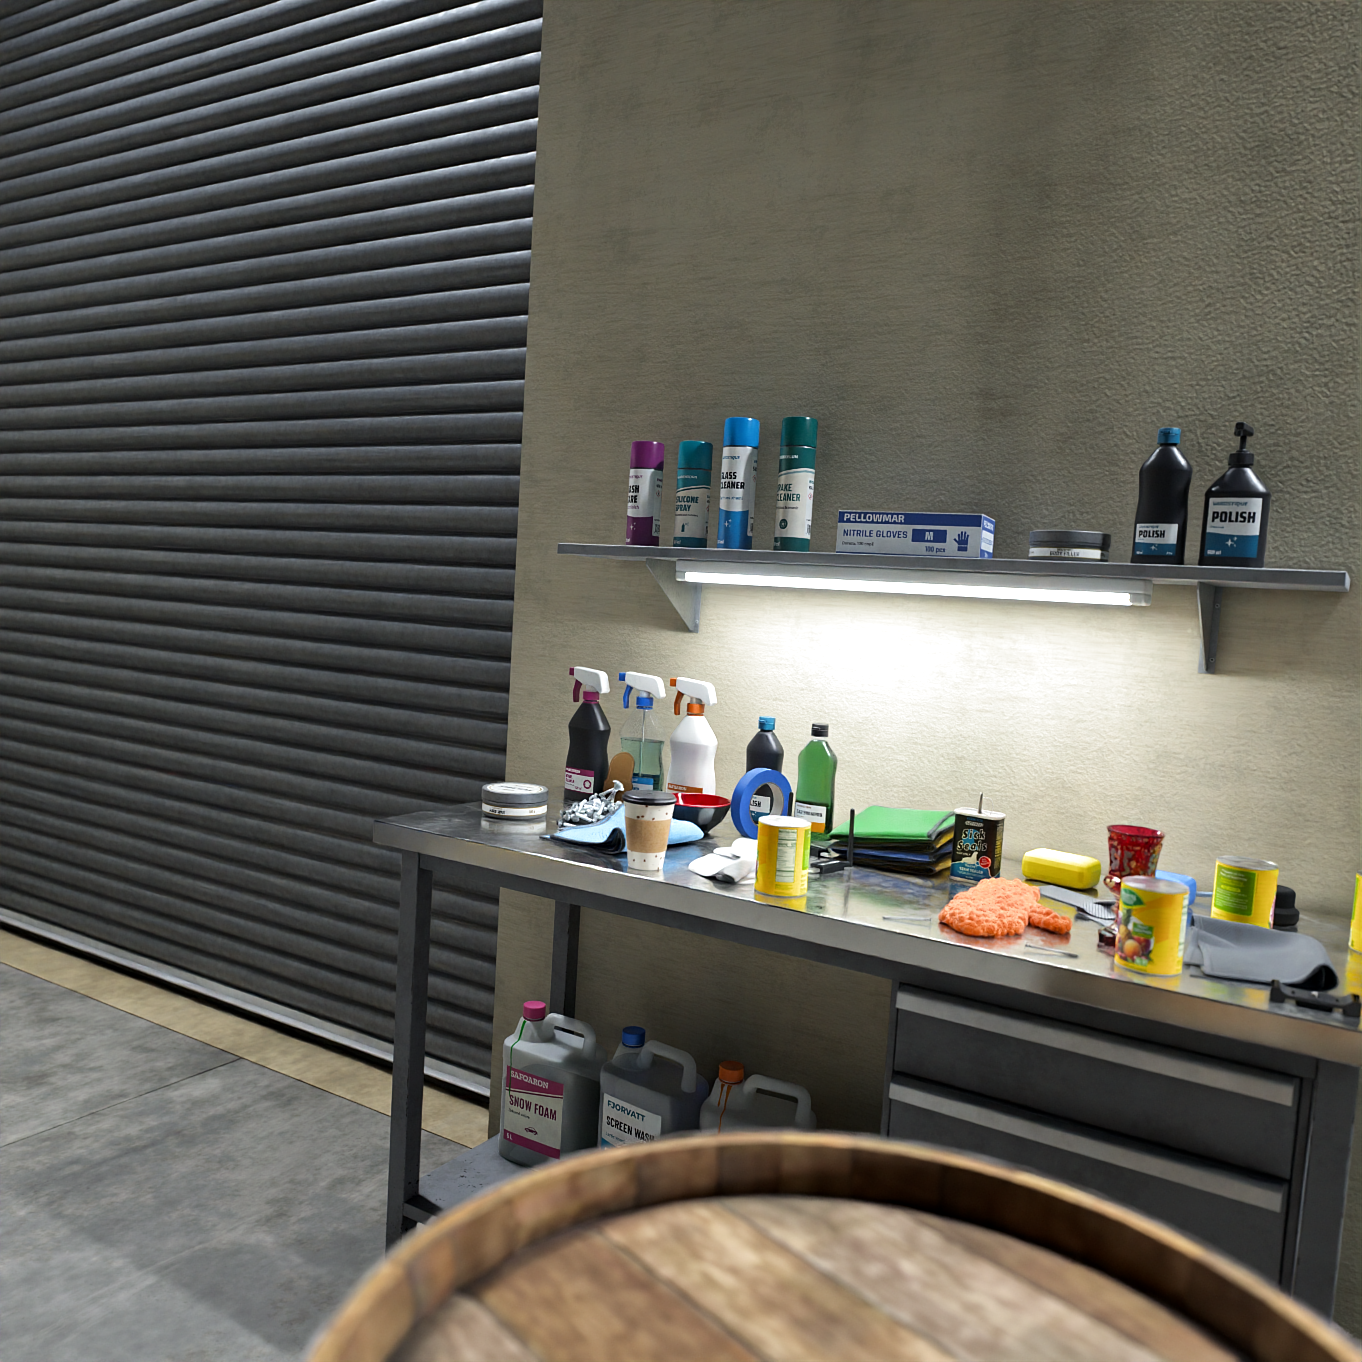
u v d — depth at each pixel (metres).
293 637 3.178
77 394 3.651
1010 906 1.568
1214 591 1.780
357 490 3.018
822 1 2.087
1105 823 1.883
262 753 3.251
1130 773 1.860
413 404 2.905
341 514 3.050
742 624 2.220
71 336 3.657
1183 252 1.791
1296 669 1.731
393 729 2.999
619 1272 0.696
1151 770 1.843
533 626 2.486
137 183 3.450
